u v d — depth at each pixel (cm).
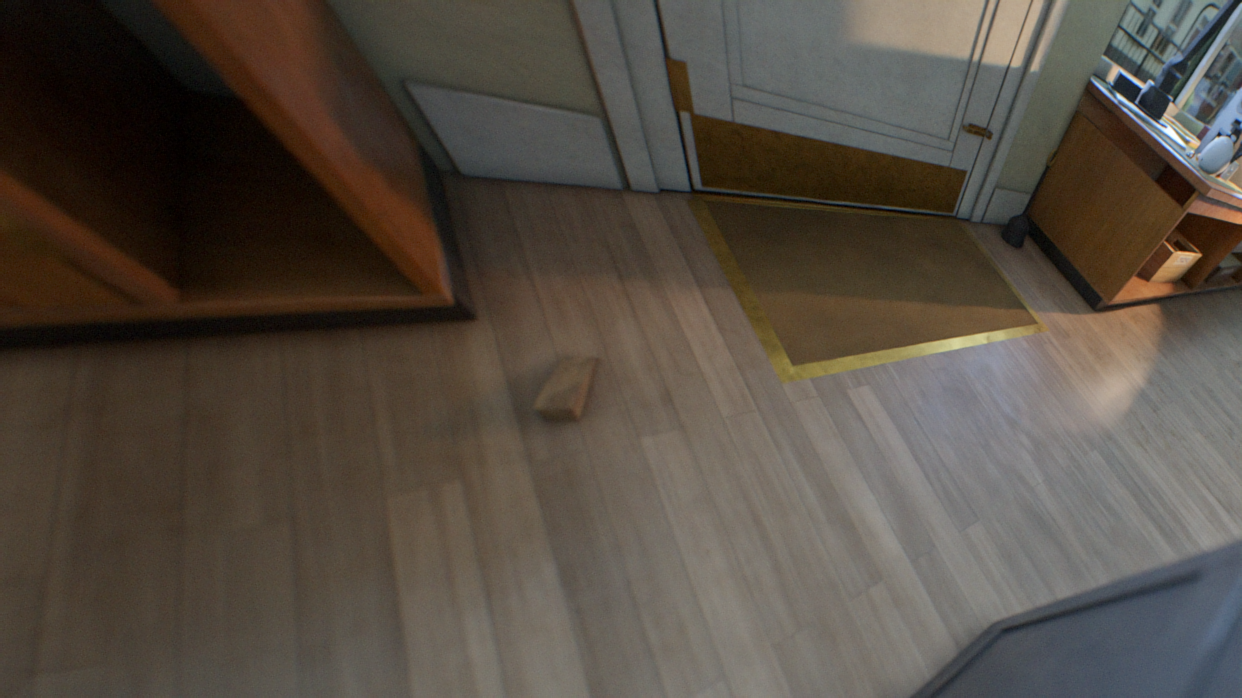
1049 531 93.3
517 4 65.8
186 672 37.1
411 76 65.7
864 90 107.0
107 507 40.0
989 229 171.4
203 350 48.9
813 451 77.8
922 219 148.7
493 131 74.3
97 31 47.3
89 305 41.0
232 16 36.3
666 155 93.3
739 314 87.9
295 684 39.3
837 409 85.6
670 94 85.3
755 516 66.6
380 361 55.9
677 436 68.0
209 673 37.6
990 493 91.7
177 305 44.2
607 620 51.7
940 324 118.0
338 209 56.5
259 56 37.7
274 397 49.4
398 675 42.3
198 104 55.9
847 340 97.6
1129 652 29.3
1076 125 153.4
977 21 109.0
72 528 38.6
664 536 59.4
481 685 44.3
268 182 54.5
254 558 42.3
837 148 113.8
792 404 81.4
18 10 40.5
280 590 41.9
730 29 82.9
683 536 60.5
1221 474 144.3
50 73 41.1
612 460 61.8
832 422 83.3
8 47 38.6
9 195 34.6
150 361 46.5
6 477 38.5
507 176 80.1
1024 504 94.5
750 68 90.2
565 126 79.0
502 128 74.7
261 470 45.8
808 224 116.1
